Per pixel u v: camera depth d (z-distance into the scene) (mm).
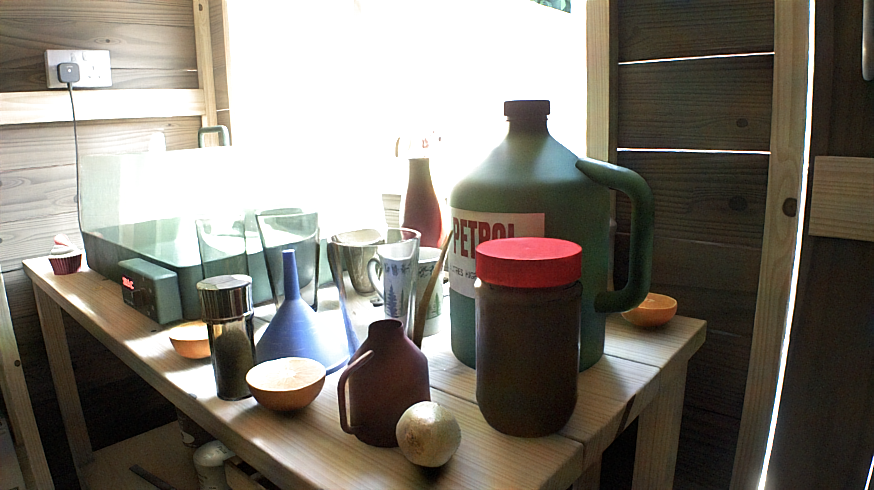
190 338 579
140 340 663
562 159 514
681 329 638
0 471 944
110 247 892
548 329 399
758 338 624
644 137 710
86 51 1193
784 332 619
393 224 1076
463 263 536
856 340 571
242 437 445
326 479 382
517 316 399
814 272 593
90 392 1347
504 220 495
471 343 545
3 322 919
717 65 629
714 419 707
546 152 516
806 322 608
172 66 1415
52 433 1280
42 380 1254
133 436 1445
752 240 639
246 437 441
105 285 933
